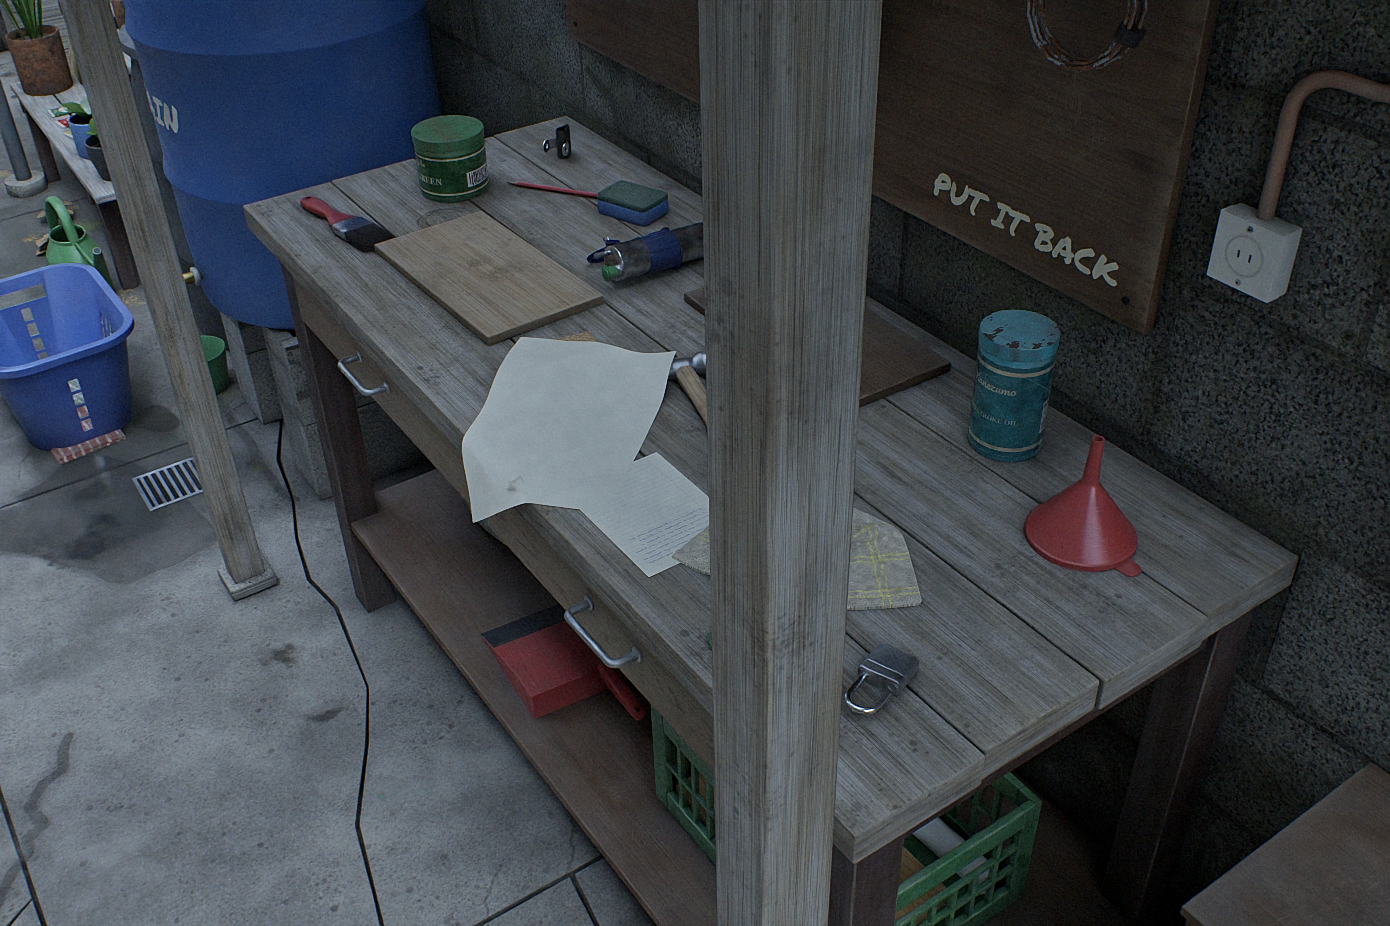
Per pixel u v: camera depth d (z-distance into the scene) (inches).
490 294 71.85
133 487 113.56
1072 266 57.82
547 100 95.68
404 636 98.00
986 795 74.18
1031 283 61.41
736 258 25.30
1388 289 46.65
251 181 96.66
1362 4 43.81
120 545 107.24
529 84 97.18
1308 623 54.84
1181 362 55.65
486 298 71.50
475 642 84.99
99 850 82.83
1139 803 63.66
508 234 77.62
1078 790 71.94
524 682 81.84
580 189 83.73
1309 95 46.56
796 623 30.12
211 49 90.80
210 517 109.97
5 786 87.13
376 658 96.20
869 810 44.02
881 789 44.72
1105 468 58.97
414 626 98.85
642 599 52.66
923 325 69.08
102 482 114.24
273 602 101.31
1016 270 61.93
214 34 90.36
